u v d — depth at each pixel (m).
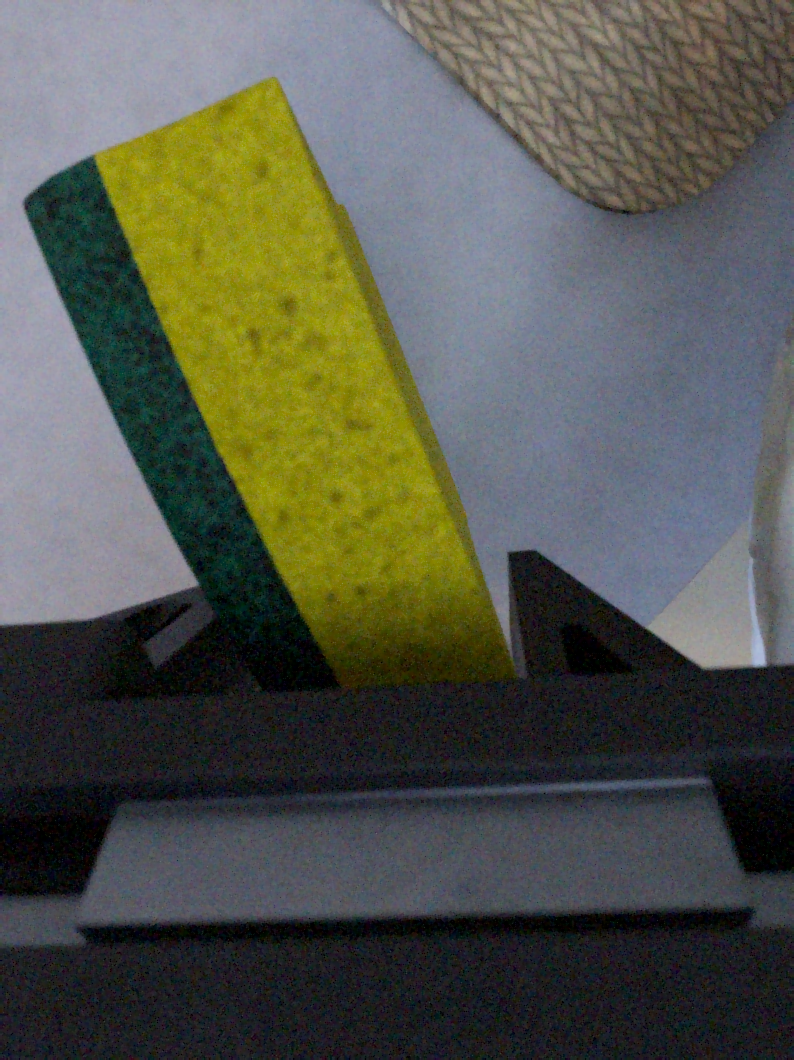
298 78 0.137
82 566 0.167
